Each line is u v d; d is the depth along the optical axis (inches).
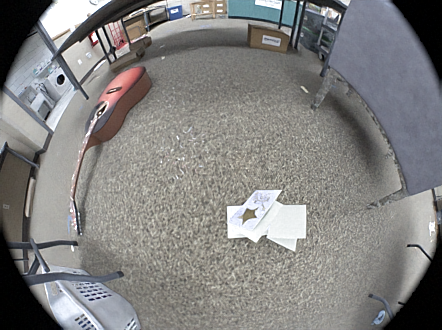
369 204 14.48
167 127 22.60
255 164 19.70
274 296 11.50
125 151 21.10
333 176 18.46
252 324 8.83
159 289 12.09
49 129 24.93
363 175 17.98
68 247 11.12
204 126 22.38
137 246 14.94
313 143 20.94
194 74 28.79
